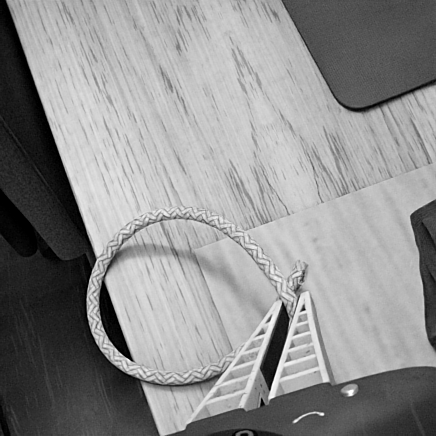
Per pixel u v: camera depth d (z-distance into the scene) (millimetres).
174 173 543
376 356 504
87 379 1264
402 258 522
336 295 515
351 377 500
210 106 557
